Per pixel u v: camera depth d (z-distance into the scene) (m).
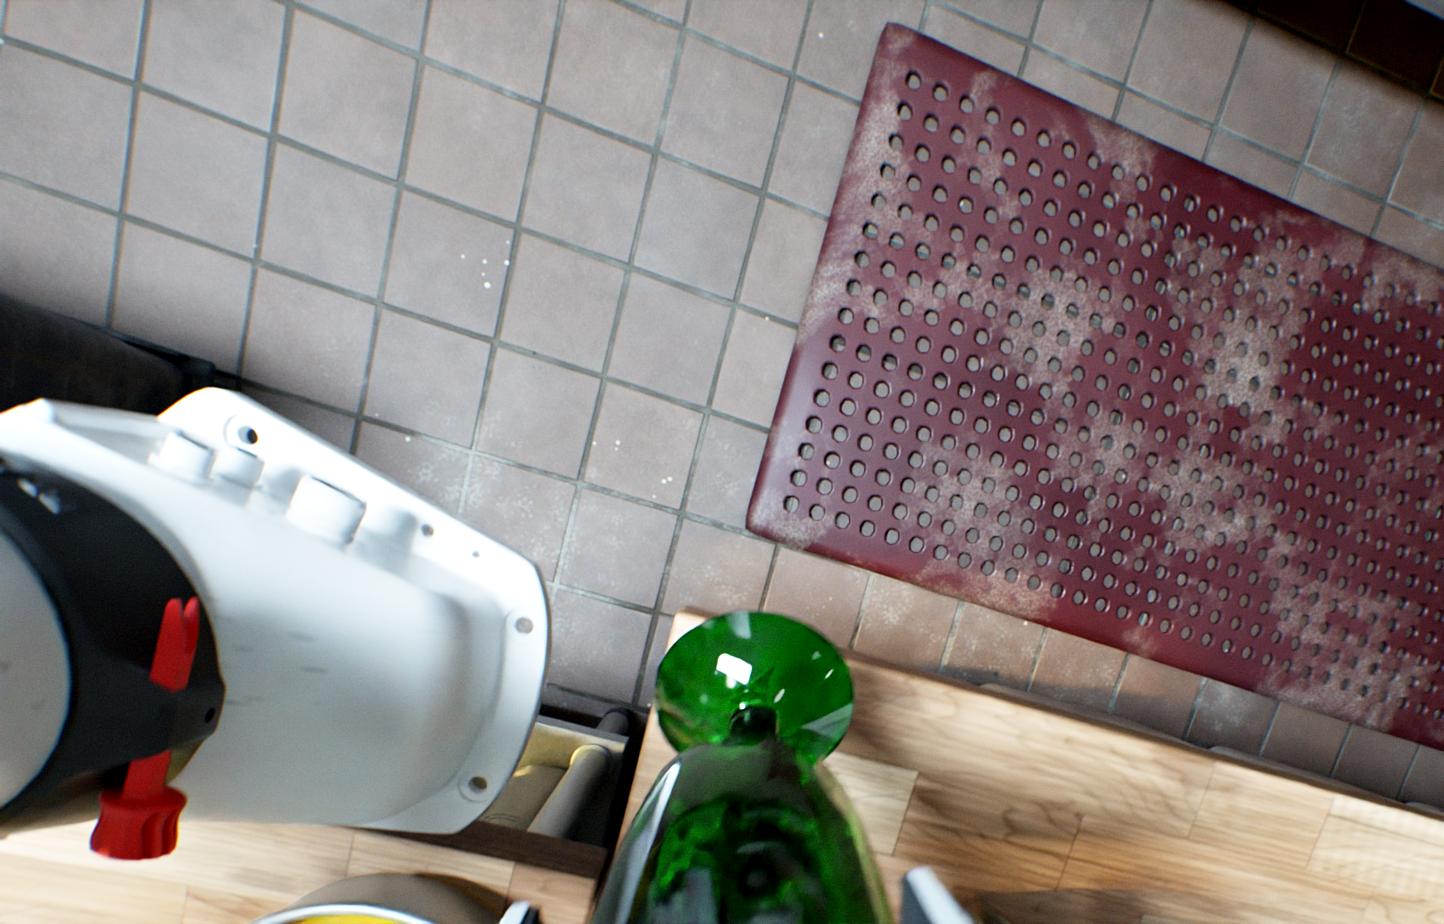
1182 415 1.284
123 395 0.909
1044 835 0.405
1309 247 1.260
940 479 1.251
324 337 1.105
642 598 1.237
